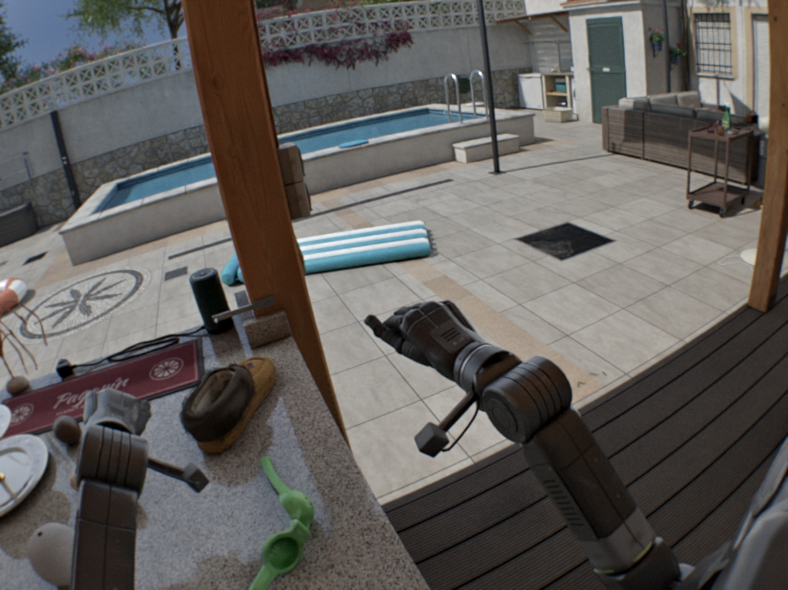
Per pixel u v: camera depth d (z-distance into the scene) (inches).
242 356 41.84
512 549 57.66
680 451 66.92
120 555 12.90
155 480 28.23
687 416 73.39
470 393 19.51
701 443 67.29
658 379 83.59
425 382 94.24
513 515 63.27
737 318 95.86
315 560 22.41
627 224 153.87
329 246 159.47
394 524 64.26
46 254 229.67
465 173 239.09
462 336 21.56
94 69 306.58
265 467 28.12
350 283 140.04
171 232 216.83
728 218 148.10
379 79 392.88
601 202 176.65
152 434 32.70
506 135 272.10
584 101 342.42
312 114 378.09
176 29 397.04
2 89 271.59
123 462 15.20
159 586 20.58
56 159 298.59
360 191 233.29
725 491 57.69
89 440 14.76
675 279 116.27
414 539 61.43
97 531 12.91
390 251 148.00
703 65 281.52
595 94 328.95
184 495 27.00
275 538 21.41
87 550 12.21
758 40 237.30
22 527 23.33
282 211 41.40
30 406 36.36
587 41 315.69
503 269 135.35
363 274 144.56
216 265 168.91
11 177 284.35
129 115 315.33
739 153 174.22
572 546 56.25
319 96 374.62
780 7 68.41
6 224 275.08
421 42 396.54
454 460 74.49
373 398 91.65
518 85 442.90
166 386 38.22
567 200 183.09
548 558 55.30
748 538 4.61
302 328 45.94
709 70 281.23
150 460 18.18
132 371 40.88
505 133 279.66
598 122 335.48
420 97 413.31
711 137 141.47
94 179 317.04
